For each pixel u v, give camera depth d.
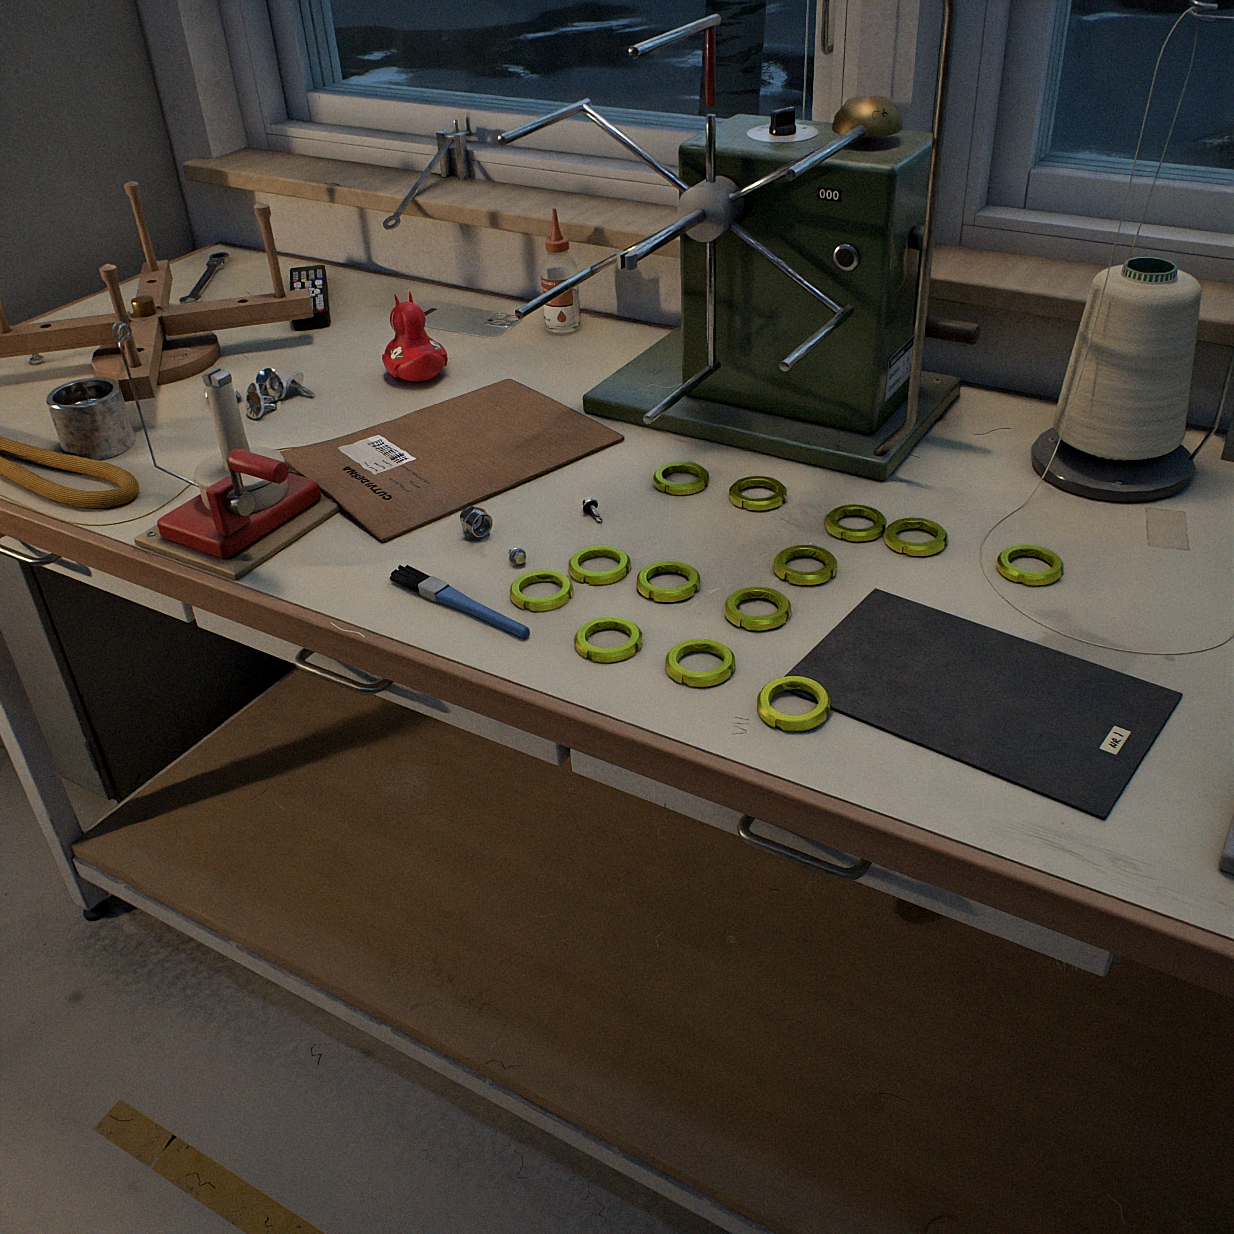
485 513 1.155
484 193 1.643
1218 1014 1.562
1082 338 1.144
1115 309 1.101
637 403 1.337
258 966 1.750
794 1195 1.395
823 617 1.039
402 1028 1.619
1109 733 0.901
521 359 1.500
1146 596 1.042
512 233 1.631
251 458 1.069
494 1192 1.595
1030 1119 1.457
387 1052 1.773
